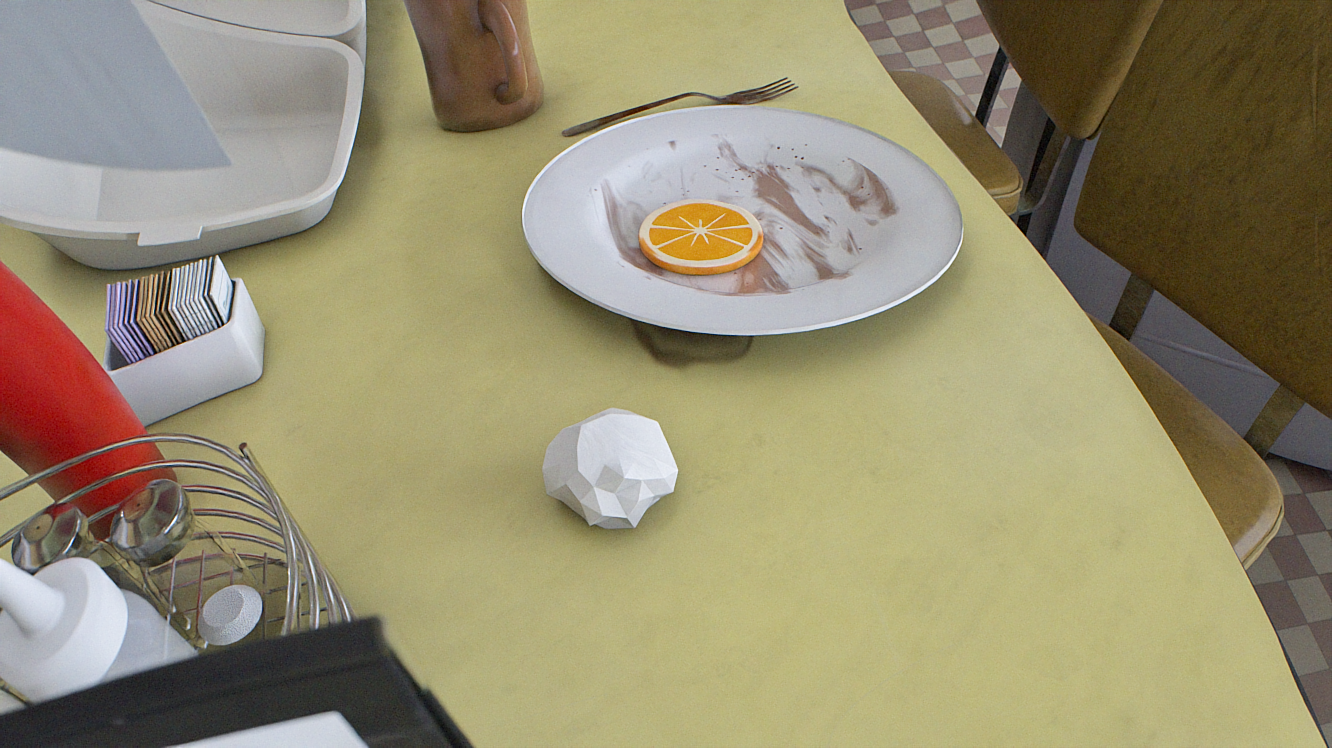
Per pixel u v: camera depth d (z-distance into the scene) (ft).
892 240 1.458
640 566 1.250
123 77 0.447
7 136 0.467
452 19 1.579
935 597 1.211
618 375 1.410
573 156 1.591
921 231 1.459
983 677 1.156
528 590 1.239
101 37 0.439
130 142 0.465
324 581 1.021
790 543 1.258
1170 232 2.349
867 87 1.856
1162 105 2.226
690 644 1.193
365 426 1.386
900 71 3.593
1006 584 1.217
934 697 1.146
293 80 1.808
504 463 1.339
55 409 1.028
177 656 1.215
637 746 1.131
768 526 1.272
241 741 0.359
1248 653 1.160
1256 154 2.127
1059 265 4.348
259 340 1.455
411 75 1.965
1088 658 1.163
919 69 7.546
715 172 1.619
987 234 1.565
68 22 0.437
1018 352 1.413
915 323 1.445
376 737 0.381
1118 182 2.396
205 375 1.383
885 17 7.980
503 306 1.496
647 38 2.001
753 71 1.901
